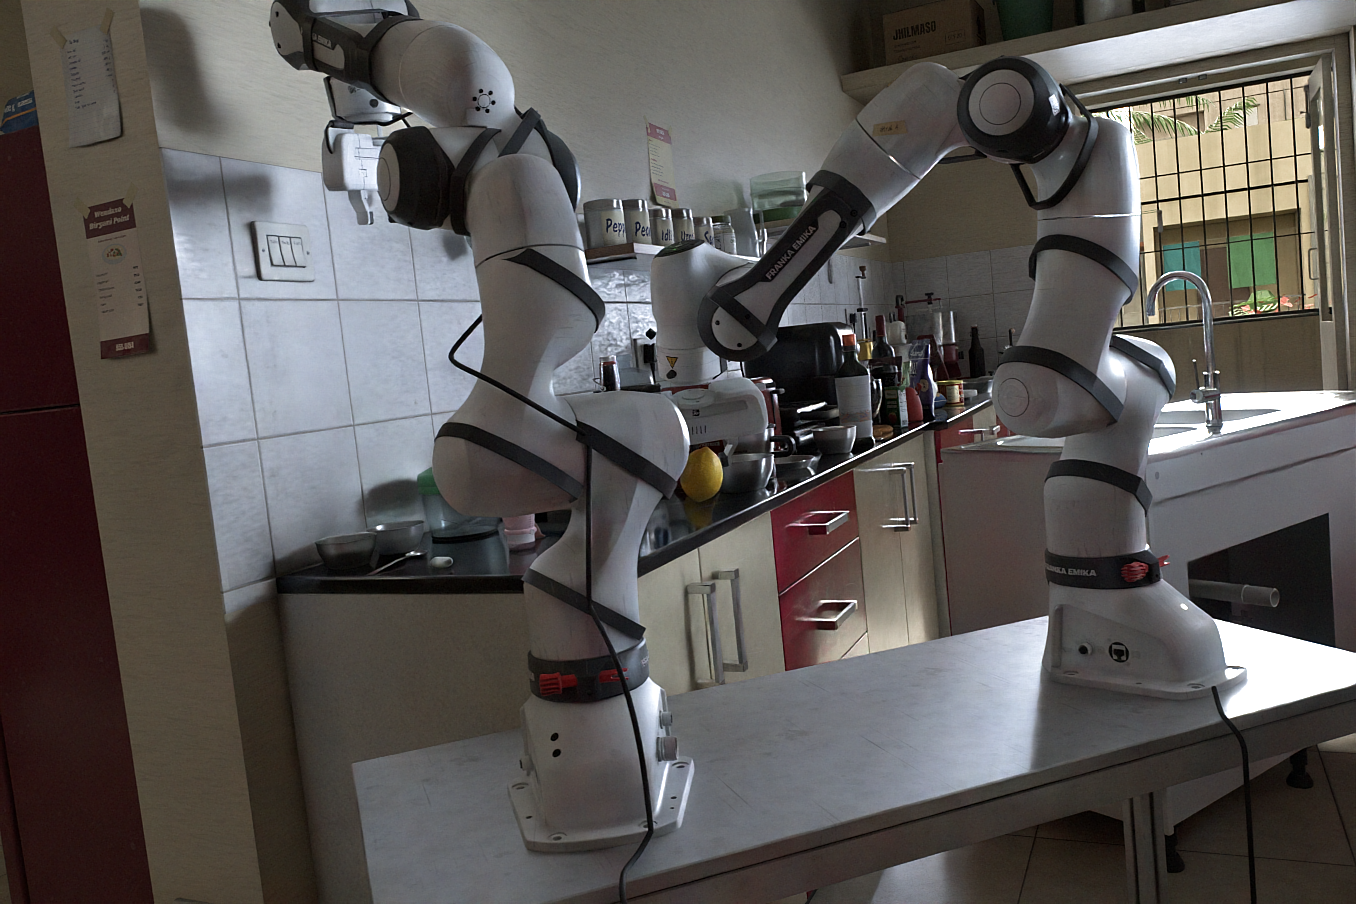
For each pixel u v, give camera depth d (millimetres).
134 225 1458
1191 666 1168
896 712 1194
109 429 1526
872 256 4821
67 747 1993
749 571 1812
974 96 1163
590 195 2487
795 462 2226
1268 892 2037
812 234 1271
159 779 1570
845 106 4551
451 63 1120
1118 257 1185
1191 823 2339
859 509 2447
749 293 1297
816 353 2871
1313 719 1122
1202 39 4248
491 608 1400
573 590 1009
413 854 959
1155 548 2084
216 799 1525
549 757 973
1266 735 1101
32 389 1916
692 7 3101
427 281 1915
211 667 1498
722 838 928
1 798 2094
